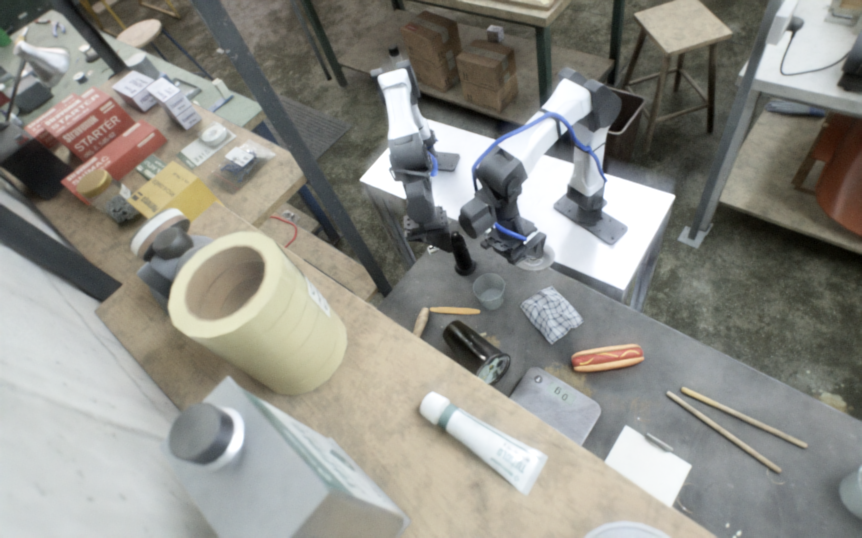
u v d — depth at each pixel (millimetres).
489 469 428
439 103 3017
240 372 539
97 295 716
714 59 2123
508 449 423
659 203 1239
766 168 2041
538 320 1099
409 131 986
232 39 709
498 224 958
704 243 2099
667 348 1016
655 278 2059
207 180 986
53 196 1072
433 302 1202
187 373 553
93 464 295
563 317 1070
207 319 435
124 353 576
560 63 2715
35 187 1038
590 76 2601
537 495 408
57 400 336
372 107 3143
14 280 509
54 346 424
